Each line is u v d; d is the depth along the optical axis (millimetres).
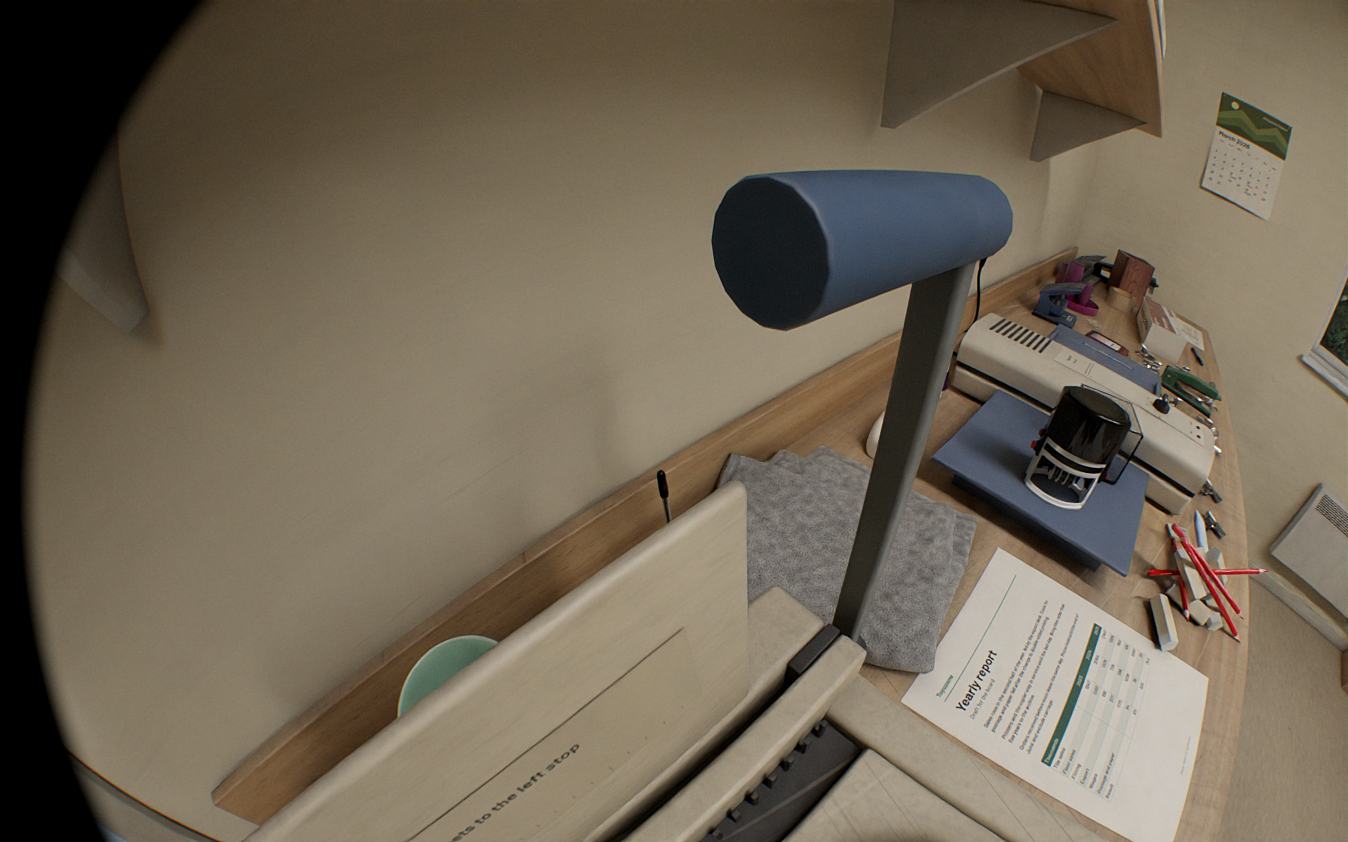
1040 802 216
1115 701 341
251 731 167
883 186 80
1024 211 897
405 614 284
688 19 209
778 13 247
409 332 207
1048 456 444
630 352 353
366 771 61
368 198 146
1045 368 579
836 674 245
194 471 112
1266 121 691
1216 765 278
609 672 120
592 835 172
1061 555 467
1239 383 1306
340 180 127
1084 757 306
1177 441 486
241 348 120
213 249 82
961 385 670
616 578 104
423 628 280
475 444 282
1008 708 343
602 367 340
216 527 133
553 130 206
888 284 90
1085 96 526
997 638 392
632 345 351
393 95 121
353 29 76
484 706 85
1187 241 1209
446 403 250
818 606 372
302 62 66
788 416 531
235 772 139
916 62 321
